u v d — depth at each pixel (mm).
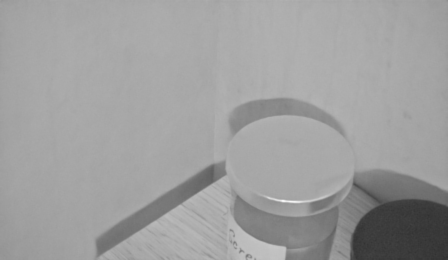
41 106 715
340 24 707
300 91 772
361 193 761
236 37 800
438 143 689
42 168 749
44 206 772
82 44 713
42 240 791
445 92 664
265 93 805
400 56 679
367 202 754
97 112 761
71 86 727
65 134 748
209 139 883
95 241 840
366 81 714
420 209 607
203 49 813
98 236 840
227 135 871
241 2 776
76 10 692
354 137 750
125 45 745
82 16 699
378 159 742
